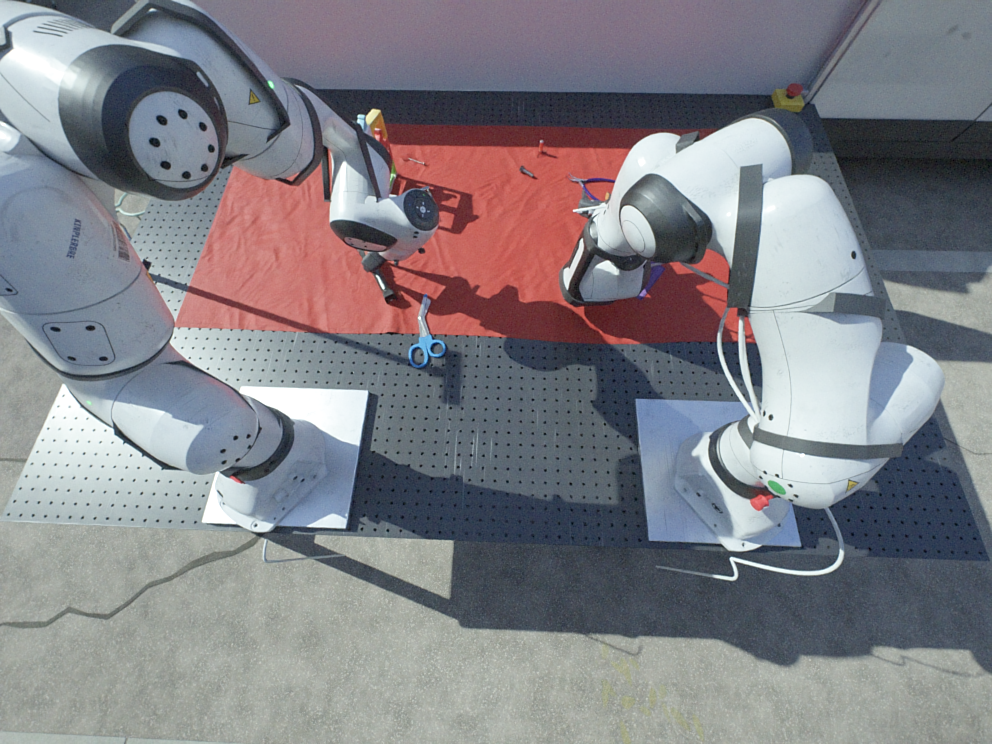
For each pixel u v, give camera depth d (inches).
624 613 54.43
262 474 27.28
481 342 36.67
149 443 17.88
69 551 58.15
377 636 53.76
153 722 50.53
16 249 11.84
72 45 10.89
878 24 53.47
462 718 50.34
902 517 30.65
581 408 34.21
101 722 50.58
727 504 27.67
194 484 32.21
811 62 45.44
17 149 11.62
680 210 17.00
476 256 40.25
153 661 52.97
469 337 36.88
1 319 72.92
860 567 56.17
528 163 44.94
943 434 63.05
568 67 46.91
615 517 30.91
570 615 54.42
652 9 41.51
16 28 10.95
